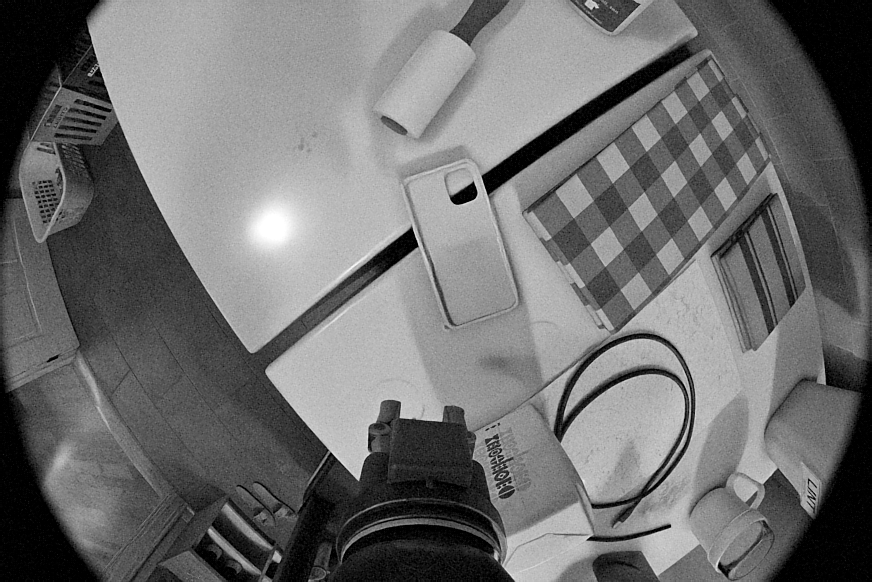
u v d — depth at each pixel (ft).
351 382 1.359
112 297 4.543
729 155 1.123
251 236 1.280
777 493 2.115
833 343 1.495
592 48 1.189
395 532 0.394
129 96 1.173
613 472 1.427
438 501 0.422
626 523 1.489
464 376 1.360
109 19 1.086
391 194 1.268
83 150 4.172
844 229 1.104
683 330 1.340
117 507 5.180
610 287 1.194
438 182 1.245
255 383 4.736
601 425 1.391
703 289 1.317
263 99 1.207
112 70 1.143
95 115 3.584
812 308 1.352
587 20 1.156
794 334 1.369
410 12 1.167
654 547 1.530
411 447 0.486
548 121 1.236
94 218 4.355
